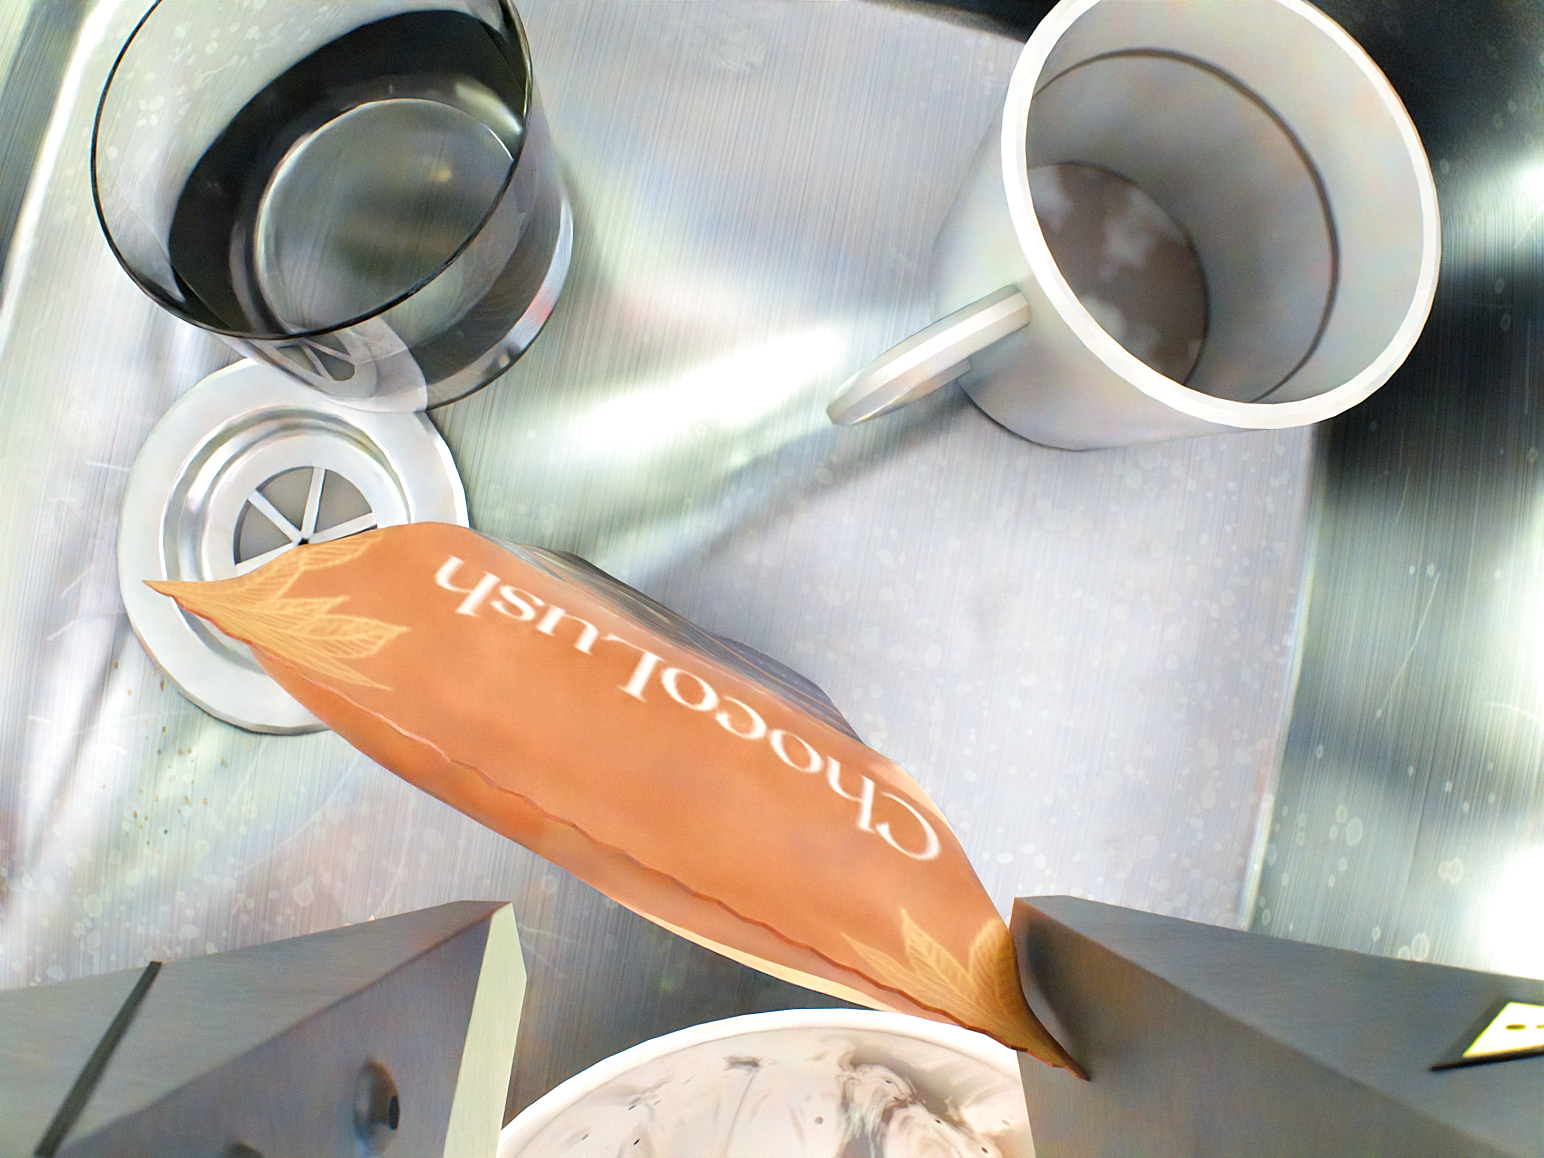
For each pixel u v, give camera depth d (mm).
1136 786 289
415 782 109
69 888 266
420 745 99
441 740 84
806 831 102
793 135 285
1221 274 276
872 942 94
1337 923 250
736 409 283
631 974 278
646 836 90
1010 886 286
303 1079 58
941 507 286
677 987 279
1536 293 214
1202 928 88
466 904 111
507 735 93
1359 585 269
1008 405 262
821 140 286
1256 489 293
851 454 285
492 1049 102
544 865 277
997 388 257
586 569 210
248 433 280
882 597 285
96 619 269
